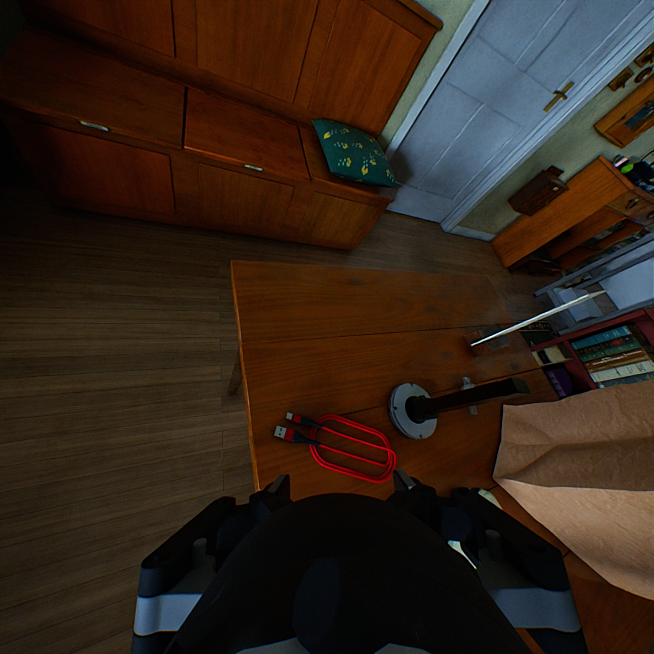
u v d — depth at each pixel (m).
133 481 0.787
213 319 1.119
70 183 0.967
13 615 0.603
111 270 1.046
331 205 1.284
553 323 2.360
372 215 1.396
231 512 0.127
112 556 0.703
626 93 1.519
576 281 2.786
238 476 0.897
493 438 0.454
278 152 1.104
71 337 0.892
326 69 1.131
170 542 0.096
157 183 1.026
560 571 0.073
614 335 1.204
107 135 0.857
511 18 1.193
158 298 1.068
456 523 0.119
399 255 1.893
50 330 0.878
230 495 0.864
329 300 0.452
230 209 1.197
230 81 1.112
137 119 0.868
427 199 2.084
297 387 0.356
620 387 0.357
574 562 0.402
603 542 0.354
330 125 1.195
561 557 0.075
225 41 0.998
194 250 1.239
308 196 1.217
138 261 1.107
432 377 0.464
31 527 0.672
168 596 0.080
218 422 0.948
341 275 0.492
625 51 1.335
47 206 1.063
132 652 0.076
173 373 0.964
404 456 0.372
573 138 1.730
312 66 1.117
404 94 1.313
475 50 1.265
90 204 1.058
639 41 1.293
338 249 1.656
